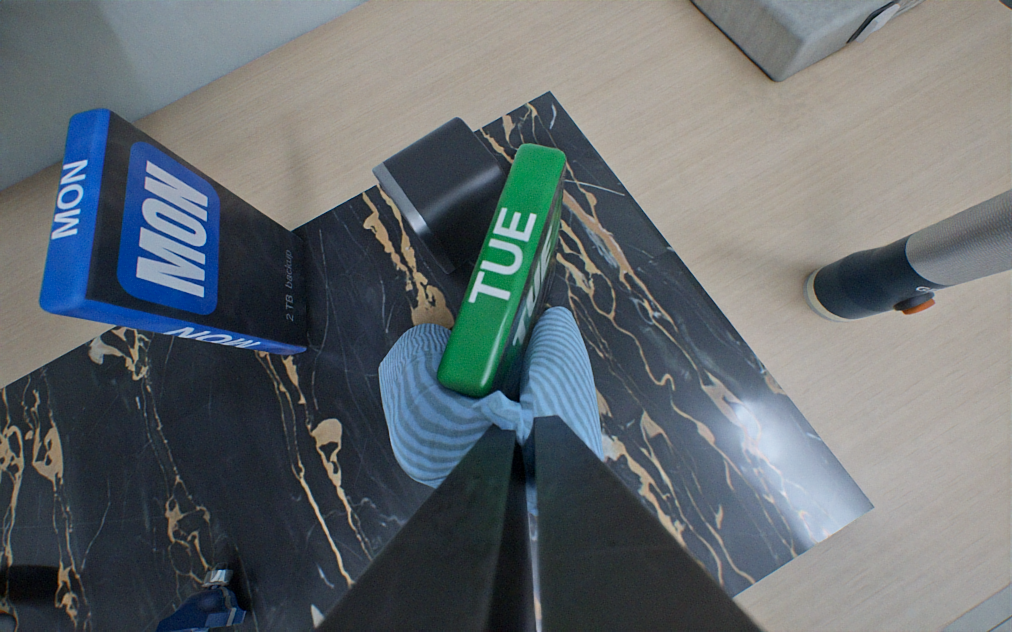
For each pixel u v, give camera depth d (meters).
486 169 0.170
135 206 0.137
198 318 0.153
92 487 0.218
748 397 0.196
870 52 0.247
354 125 0.273
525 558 0.063
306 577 0.194
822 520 0.179
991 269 0.133
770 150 0.235
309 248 0.246
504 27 0.284
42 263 0.268
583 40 0.273
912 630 0.167
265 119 0.283
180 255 0.151
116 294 0.124
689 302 0.212
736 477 0.187
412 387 0.121
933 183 0.220
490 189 0.173
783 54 0.231
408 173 0.172
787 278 0.213
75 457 0.224
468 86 0.272
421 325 0.185
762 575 0.175
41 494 0.220
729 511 0.183
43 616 0.202
